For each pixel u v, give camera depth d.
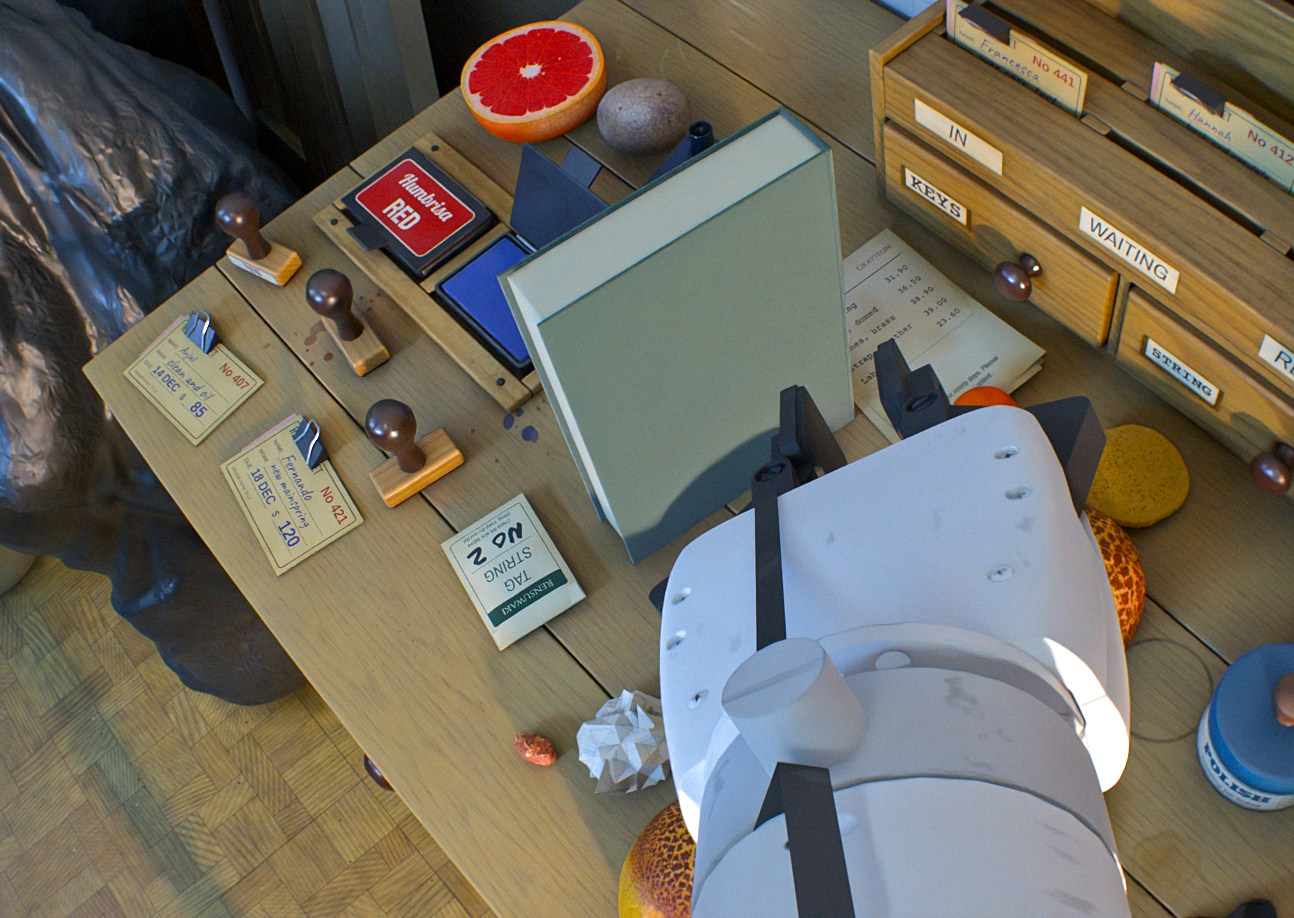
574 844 0.733
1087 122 0.761
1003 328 0.848
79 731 1.676
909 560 0.274
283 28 1.596
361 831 1.546
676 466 0.759
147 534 1.321
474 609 0.818
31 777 1.653
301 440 0.897
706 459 0.772
